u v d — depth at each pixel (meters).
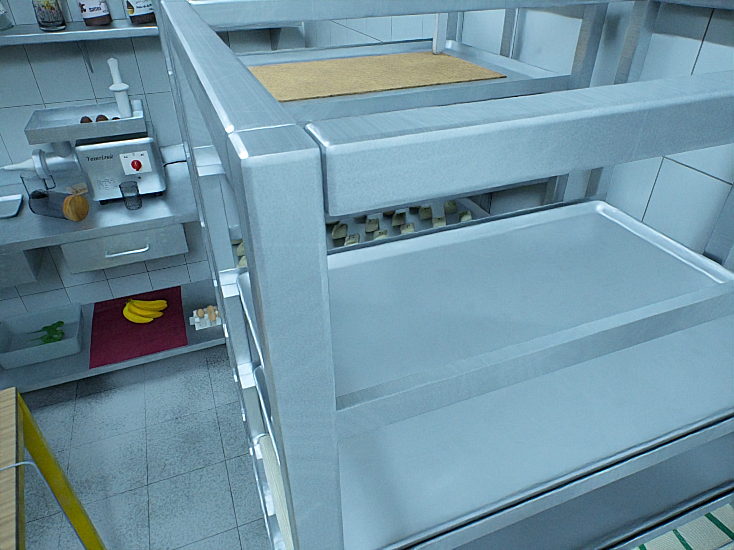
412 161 0.160
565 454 0.442
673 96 0.188
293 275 0.166
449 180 0.169
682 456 0.630
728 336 0.569
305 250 0.163
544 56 0.930
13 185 2.213
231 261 0.650
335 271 0.687
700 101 0.193
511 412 0.481
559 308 0.614
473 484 0.419
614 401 0.491
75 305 2.639
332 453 0.224
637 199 0.804
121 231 1.918
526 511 0.389
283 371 0.187
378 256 0.711
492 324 0.590
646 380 0.514
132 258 2.000
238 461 2.057
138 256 2.005
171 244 2.029
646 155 0.197
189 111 0.537
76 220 1.906
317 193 0.154
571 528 0.555
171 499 1.921
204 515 1.866
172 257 2.696
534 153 0.176
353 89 0.834
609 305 0.618
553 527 0.557
